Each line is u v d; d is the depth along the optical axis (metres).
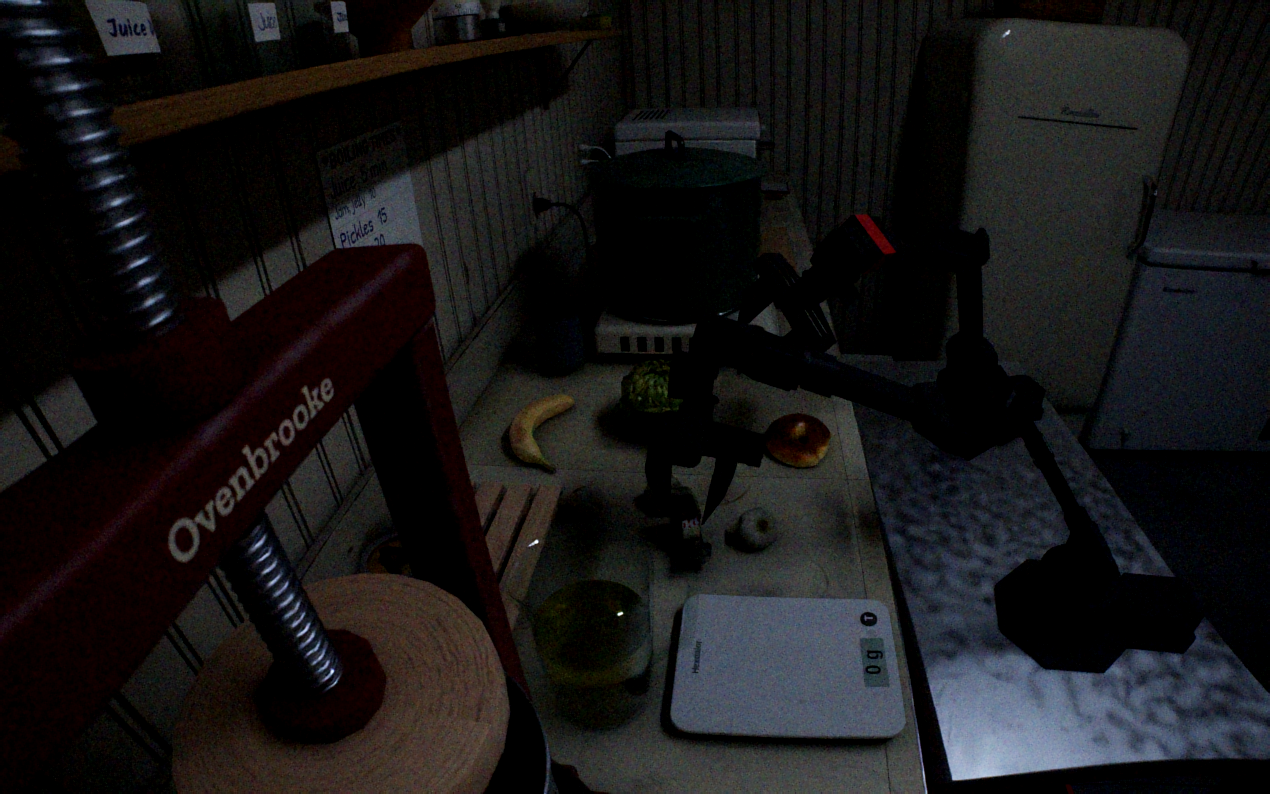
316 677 0.209
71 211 0.120
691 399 0.693
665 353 1.149
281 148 0.583
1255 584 1.653
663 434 0.618
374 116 0.752
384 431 0.287
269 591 0.188
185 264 0.474
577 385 1.125
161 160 0.436
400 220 0.837
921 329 2.363
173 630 0.460
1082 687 0.713
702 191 0.995
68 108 0.112
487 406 1.082
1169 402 2.094
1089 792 1.221
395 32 0.587
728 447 0.711
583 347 1.155
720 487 0.703
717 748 0.556
